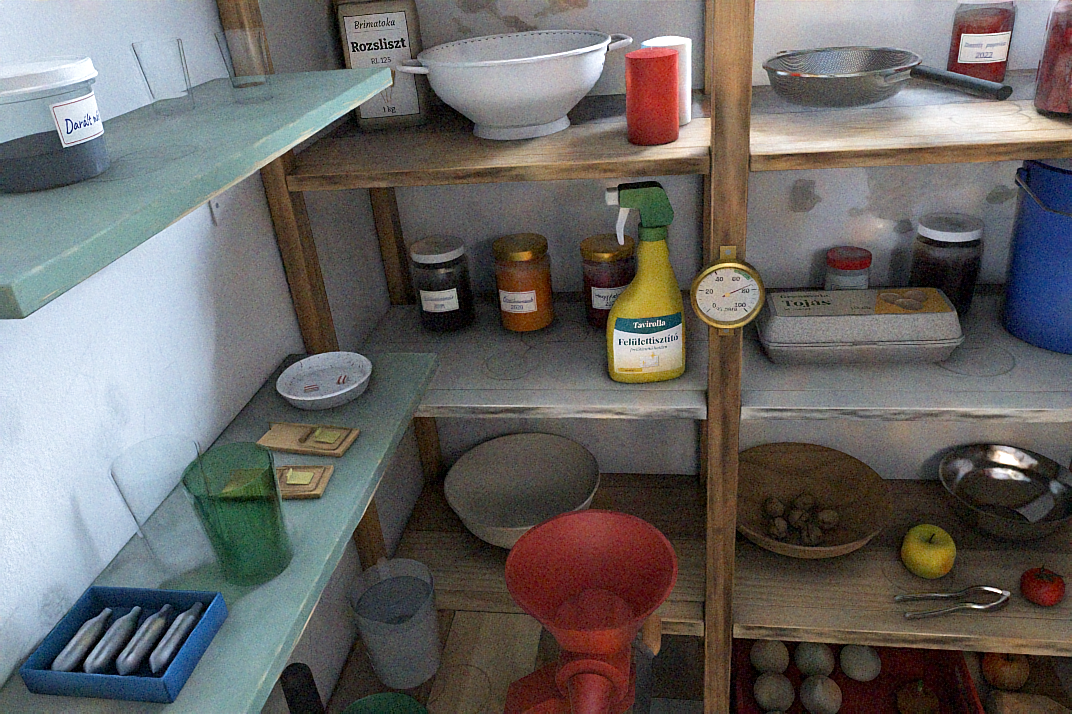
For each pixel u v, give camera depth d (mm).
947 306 1057
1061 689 1510
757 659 1571
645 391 1075
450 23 1200
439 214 1350
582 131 1024
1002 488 1373
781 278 1314
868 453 1449
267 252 992
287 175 963
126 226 443
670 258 1326
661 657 1653
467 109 994
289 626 629
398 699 1074
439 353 1222
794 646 1642
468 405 1085
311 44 1113
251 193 956
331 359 986
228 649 614
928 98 1014
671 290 1036
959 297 1149
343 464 814
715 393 1018
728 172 882
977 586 1210
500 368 1164
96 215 451
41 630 641
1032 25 1089
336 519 738
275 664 603
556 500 1461
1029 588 1173
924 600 1210
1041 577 1173
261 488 780
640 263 1028
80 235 421
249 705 568
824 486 1417
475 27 1197
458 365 1183
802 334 1071
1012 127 869
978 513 1247
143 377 763
